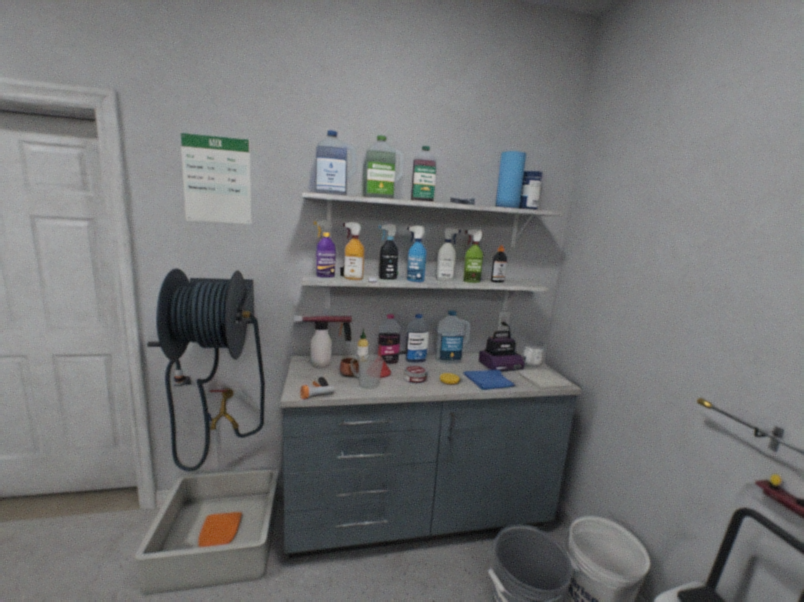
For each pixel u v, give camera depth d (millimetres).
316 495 1696
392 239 1880
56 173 1770
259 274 1914
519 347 2333
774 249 1178
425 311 2148
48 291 1882
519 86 1964
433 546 1943
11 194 1751
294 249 1921
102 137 1635
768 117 1200
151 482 2029
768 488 1144
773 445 1169
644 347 1652
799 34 1124
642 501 1650
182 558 1603
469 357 2176
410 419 1705
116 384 2042
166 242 1792
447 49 1850
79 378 1998
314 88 1770
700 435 1401
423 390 1718
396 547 1923
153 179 1721
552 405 1852
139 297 1824
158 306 1442
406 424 1707
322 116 1805
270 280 1932
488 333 2265
